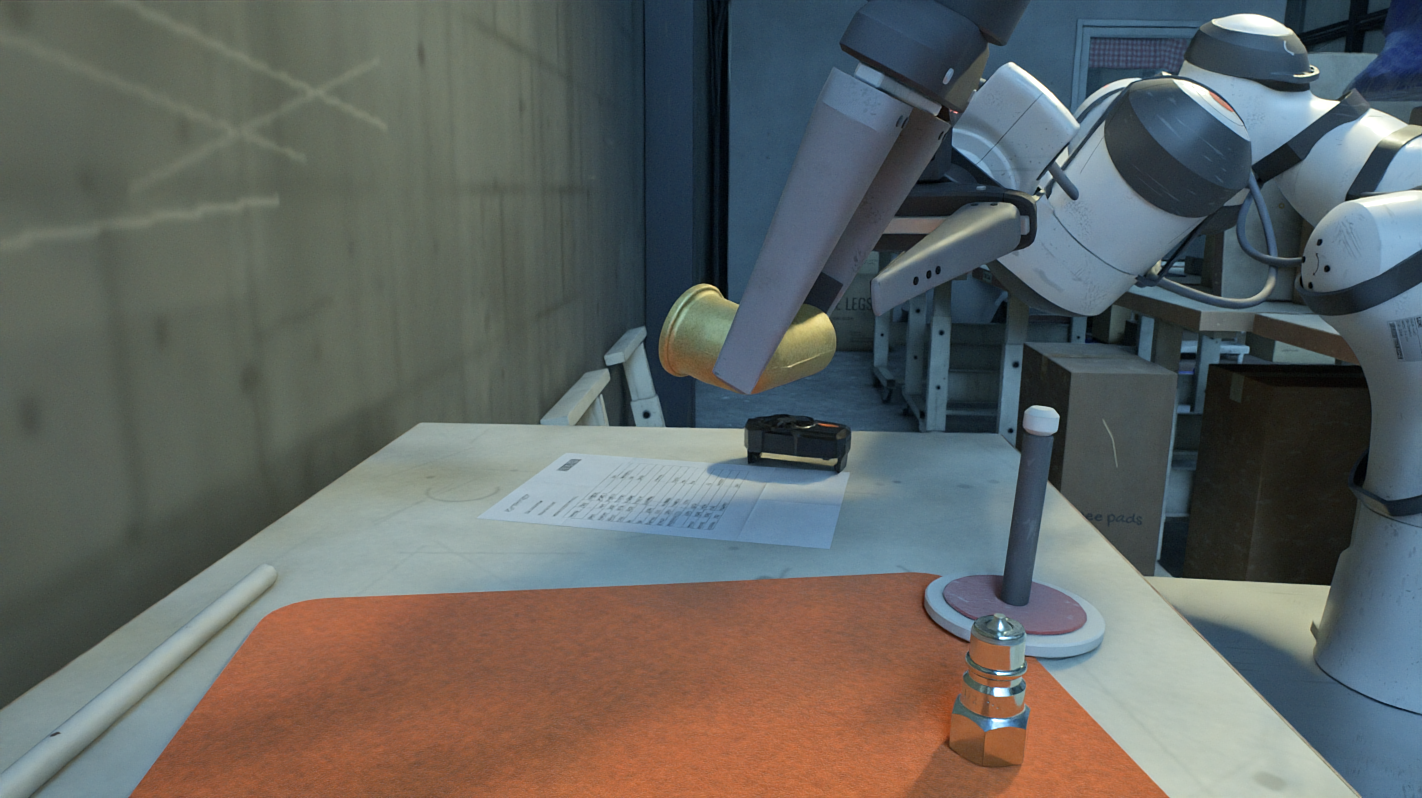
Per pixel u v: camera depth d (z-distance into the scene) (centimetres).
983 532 61.3
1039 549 58.4
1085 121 82.6
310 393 73.7
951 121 56.4
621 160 238.5
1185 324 189.1
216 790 33.6
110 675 42.1
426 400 100.1
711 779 34.7
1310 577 199.2
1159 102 59.7
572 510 65.0
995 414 394.0
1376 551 72.4
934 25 31.8
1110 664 44.0
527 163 141.8
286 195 69.2
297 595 50.9
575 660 43.5
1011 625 35.7
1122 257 64.0
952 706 39.8
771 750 36.6
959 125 61.0
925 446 82.2
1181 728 38.6
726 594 50.9
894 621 47.7
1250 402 198.8
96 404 49.3
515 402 137.5
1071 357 210.8
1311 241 70.1
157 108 53.9
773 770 35.3
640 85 273.1
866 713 39.2
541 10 148.5
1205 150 58.5
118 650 44.5
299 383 71.9
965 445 82.6
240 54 62.5
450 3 104.9
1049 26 602.1
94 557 49.4
